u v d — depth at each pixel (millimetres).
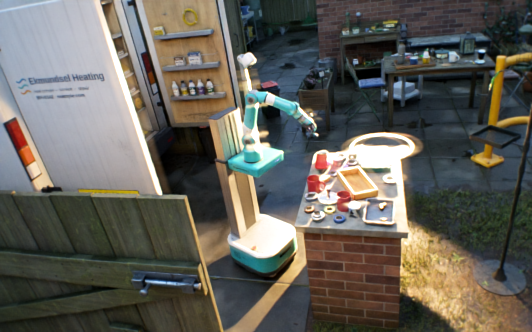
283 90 6971
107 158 2622
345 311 2462
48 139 2678
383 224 2070
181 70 4124
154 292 1010
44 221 1008
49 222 1005
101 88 2348
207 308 1022
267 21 11823
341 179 2484
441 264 2849
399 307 2574
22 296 1231
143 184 2656
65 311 1168
